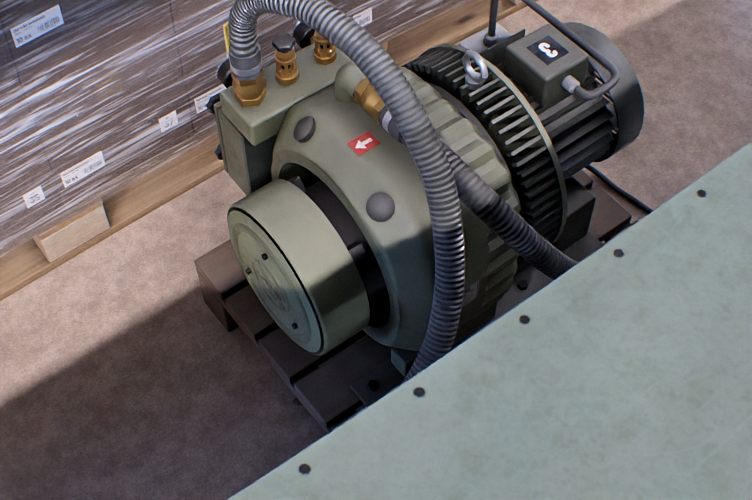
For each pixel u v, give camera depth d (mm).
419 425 929
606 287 1009
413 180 1542
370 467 906
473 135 1598
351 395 1800
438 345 1520
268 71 1738
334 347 1674
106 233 2160
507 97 1658
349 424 930
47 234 2046
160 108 2023
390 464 907
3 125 1793
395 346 1738
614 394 942
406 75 1668
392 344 1726
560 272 1582
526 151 1695
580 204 1871
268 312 1777
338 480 899
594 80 1785
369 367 1831
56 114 1859
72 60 1799
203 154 2270
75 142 1936
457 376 956
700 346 969
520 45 1728
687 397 938
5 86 1739
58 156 1931
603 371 956
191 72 2011
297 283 1562
